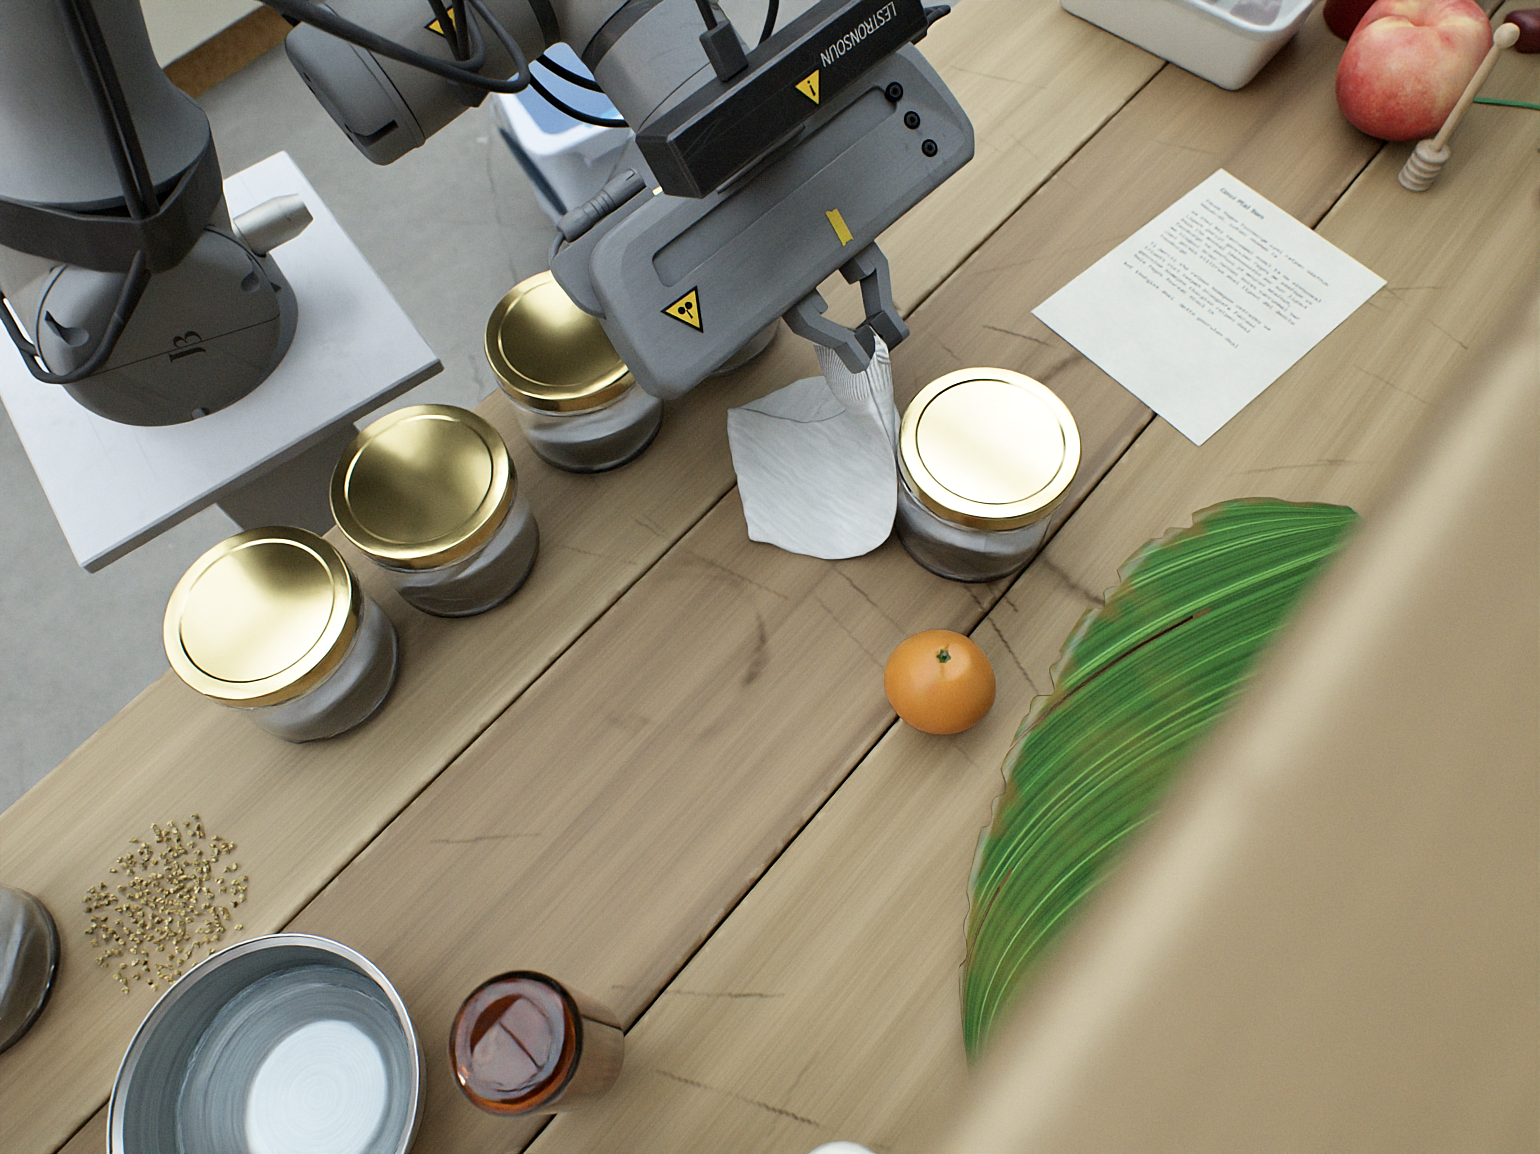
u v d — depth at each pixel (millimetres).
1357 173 660
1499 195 647
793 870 477
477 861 482
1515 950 62
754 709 511
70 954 468
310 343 605
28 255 373
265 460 571
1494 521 76
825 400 588
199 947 468
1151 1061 61
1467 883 64
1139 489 560
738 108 380
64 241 365
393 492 481
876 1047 443
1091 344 602
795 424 577
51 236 364
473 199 1877
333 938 469
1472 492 77
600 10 430
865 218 477
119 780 504
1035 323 611
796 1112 432
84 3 311
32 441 581
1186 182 658
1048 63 711
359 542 470
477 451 490
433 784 500
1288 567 529
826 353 533
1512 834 66
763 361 605
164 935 469
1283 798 67
